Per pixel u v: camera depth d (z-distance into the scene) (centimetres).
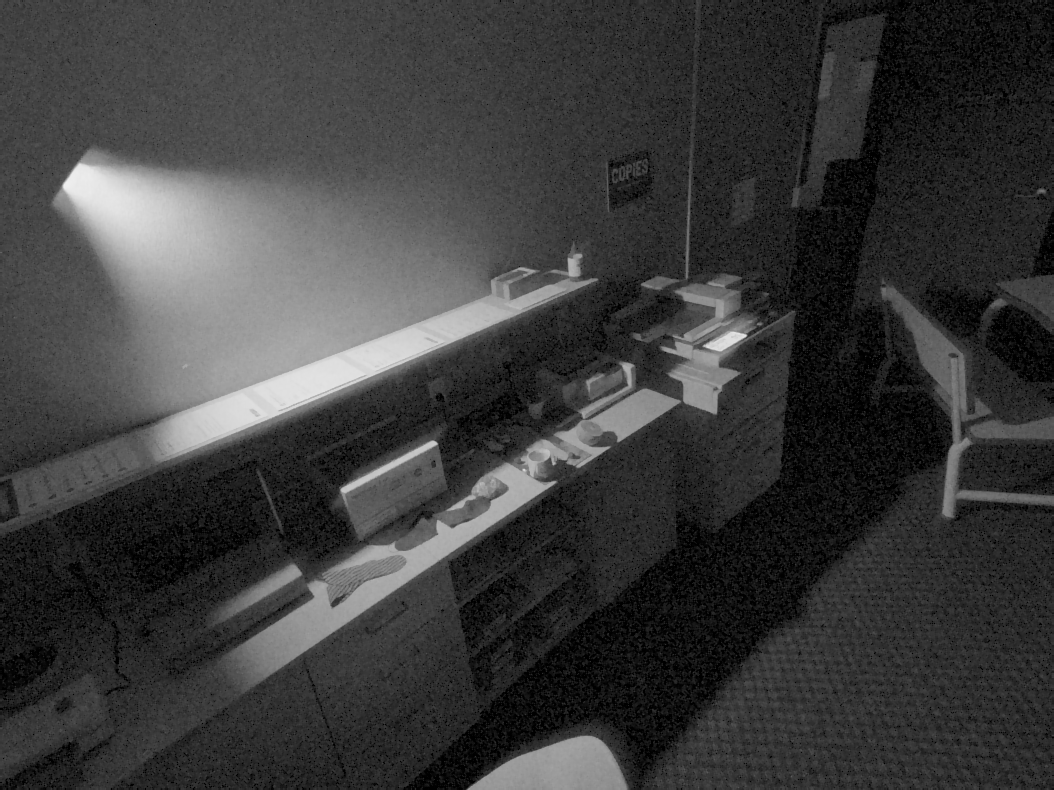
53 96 150.4
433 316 233.8
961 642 243.9
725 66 302.7
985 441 278.0
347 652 174.3
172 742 145.9
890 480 325.8
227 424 174.8
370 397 226.2
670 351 267.3
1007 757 209.1
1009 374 320.8
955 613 254.8
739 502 301.1
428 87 206.8
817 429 371.3
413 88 203.6
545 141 244.8
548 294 238.7
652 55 269.3
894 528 296.5
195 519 176.0
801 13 328.8
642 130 278.7
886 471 332.2
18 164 149.9
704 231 332.7
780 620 257.8
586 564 247.6
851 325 386.9
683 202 313.4
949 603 259.0
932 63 395.3
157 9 157.8
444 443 226.2
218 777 159.5
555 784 157.6
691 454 282.5
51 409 166.9
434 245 225.0
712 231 337.5
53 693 151.2
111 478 157.0
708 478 280.4
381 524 197.1
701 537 302.4
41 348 161.9
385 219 209.7
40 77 148.3
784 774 208.6
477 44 214.2
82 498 152.9
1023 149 381.4
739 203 345.2
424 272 225.6
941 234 424.4
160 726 149.7
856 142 608.9
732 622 258.8
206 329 183.9
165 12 158.8
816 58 350.3
